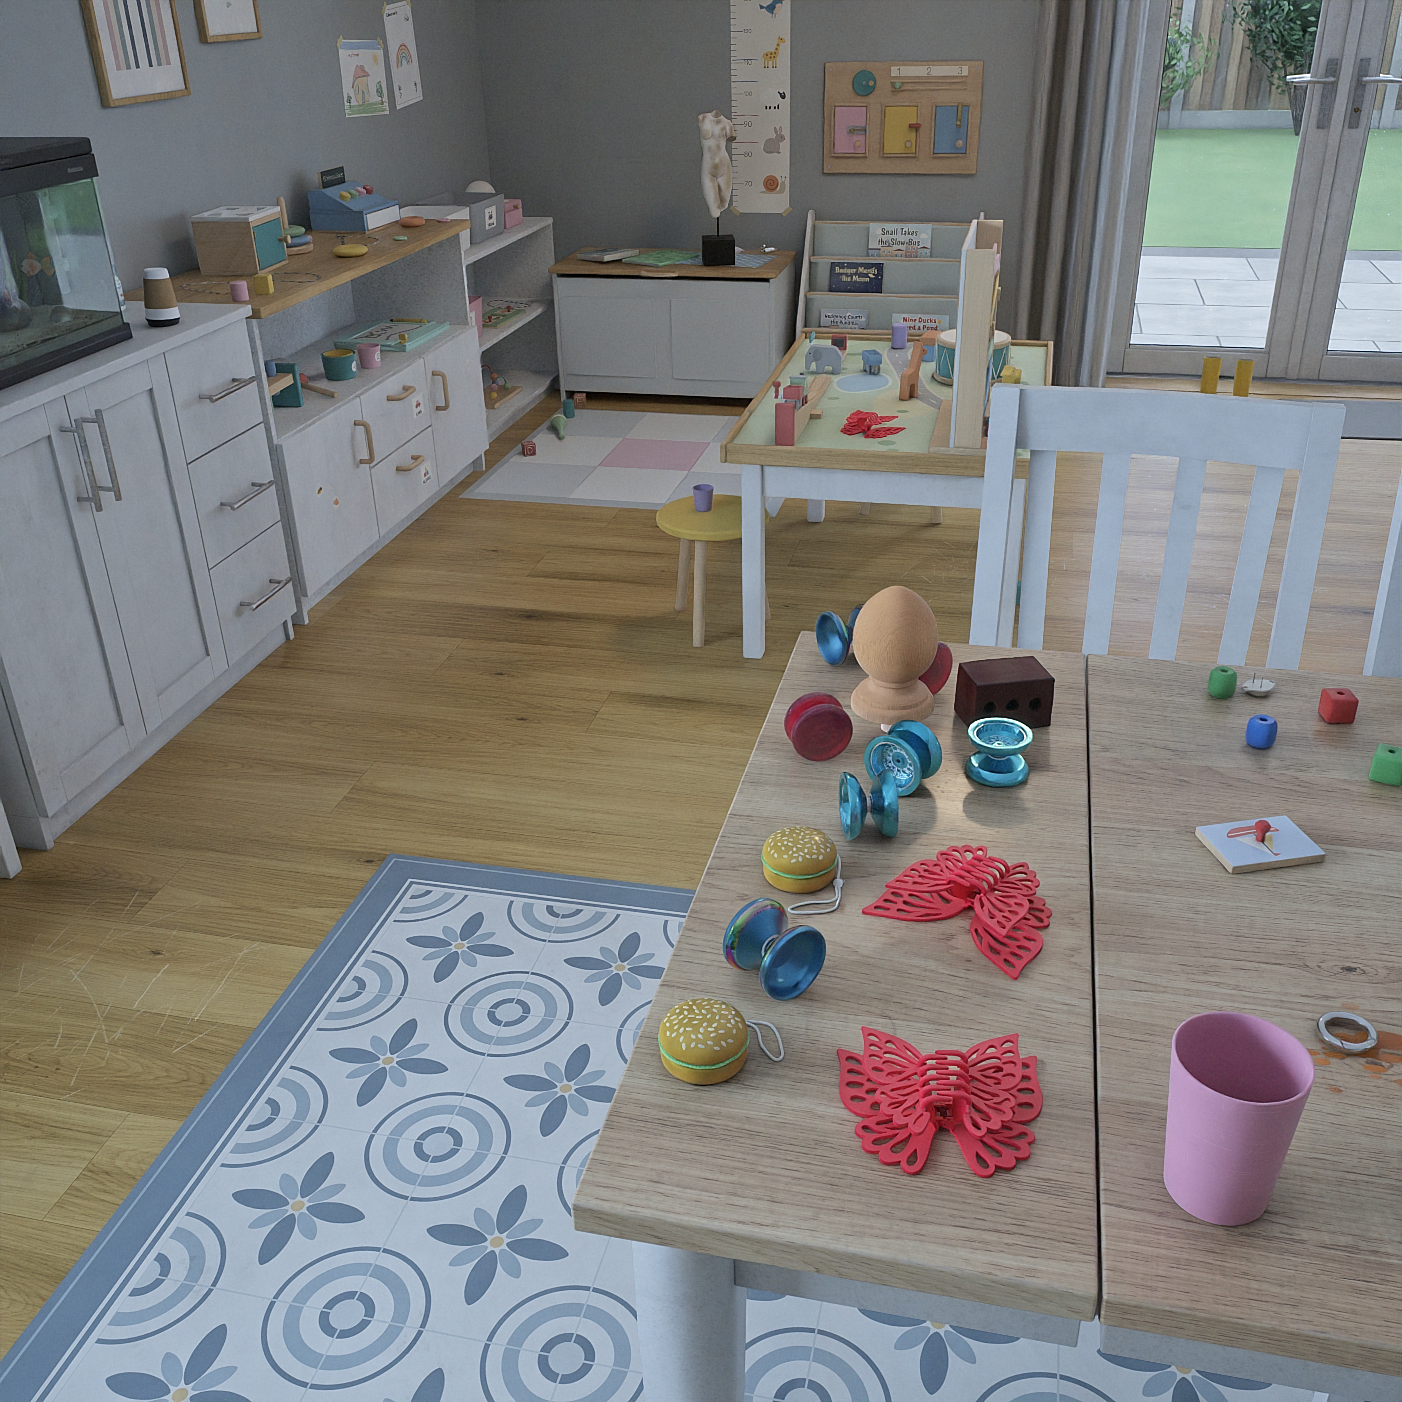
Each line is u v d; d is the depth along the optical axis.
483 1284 1.639
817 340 3.695
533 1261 1.667
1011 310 4.993
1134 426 1.681
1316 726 1.273
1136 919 1.022
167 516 2.726
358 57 4.142
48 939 2.255
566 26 4.892
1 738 2.384
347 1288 1.638
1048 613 3.304
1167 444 1.679
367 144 4.248
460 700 2.971
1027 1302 0.749
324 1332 1.585
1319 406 1.590
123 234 3.162
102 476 2.511
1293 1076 0.764
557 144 5.089
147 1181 1.792
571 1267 1.658
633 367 4.925
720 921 1.031
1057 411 1.692
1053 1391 1.500
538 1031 2.030
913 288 4.894
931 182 4.854
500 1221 1.722
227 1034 2.042
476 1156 1.817
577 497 4.090
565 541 3.795
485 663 3.129
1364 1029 0.906
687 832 2.495
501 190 5.216
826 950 0.998
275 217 3.365
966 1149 0.823
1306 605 1.669
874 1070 0.888
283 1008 2.088
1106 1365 1.527
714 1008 0.895
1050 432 1.706
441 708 2.941
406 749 2.787
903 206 4.913
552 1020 2.051
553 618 3.341
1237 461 1.655
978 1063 0.854
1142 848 1.104
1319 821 1.133
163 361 2.656
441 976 2.147
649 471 4.290
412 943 2.223
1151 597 3.375
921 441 2.887
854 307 4.895
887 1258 0.759
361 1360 1.552
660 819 2.536
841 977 0.971
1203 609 3.305
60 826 2.531
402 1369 1.541
